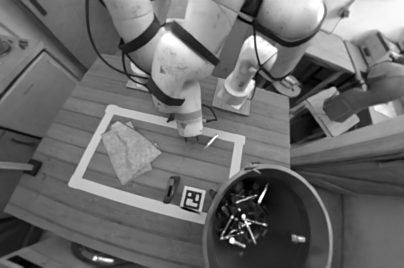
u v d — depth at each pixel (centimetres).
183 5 239.8
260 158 52.8
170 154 50.3
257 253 35.9
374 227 97.4
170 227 41.9
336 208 131.0
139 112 55.3
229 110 57.8
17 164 37.2
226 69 158.9
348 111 78.5
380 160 53.5
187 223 42.7
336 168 80.9
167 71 19.5
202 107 58.7
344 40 121.8
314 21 15.0
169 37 17.3
